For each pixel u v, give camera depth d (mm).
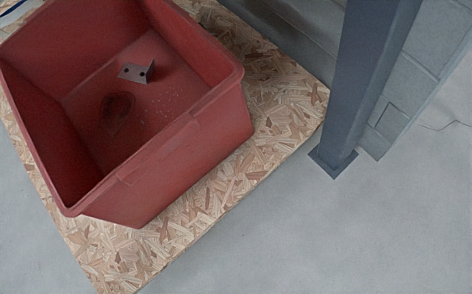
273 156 609
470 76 816
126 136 657
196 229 583
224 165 616
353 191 763
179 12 475
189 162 524
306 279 712
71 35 609
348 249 721
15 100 471
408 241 706
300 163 803
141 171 411
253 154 615
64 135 590
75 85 710
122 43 719
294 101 640
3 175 912
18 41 534
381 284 683
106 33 668
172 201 594
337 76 454
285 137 618
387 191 751
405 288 672
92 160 645
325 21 537
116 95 695
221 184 605
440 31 354
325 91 638
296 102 639
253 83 665
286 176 797
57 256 803
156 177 485
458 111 789
